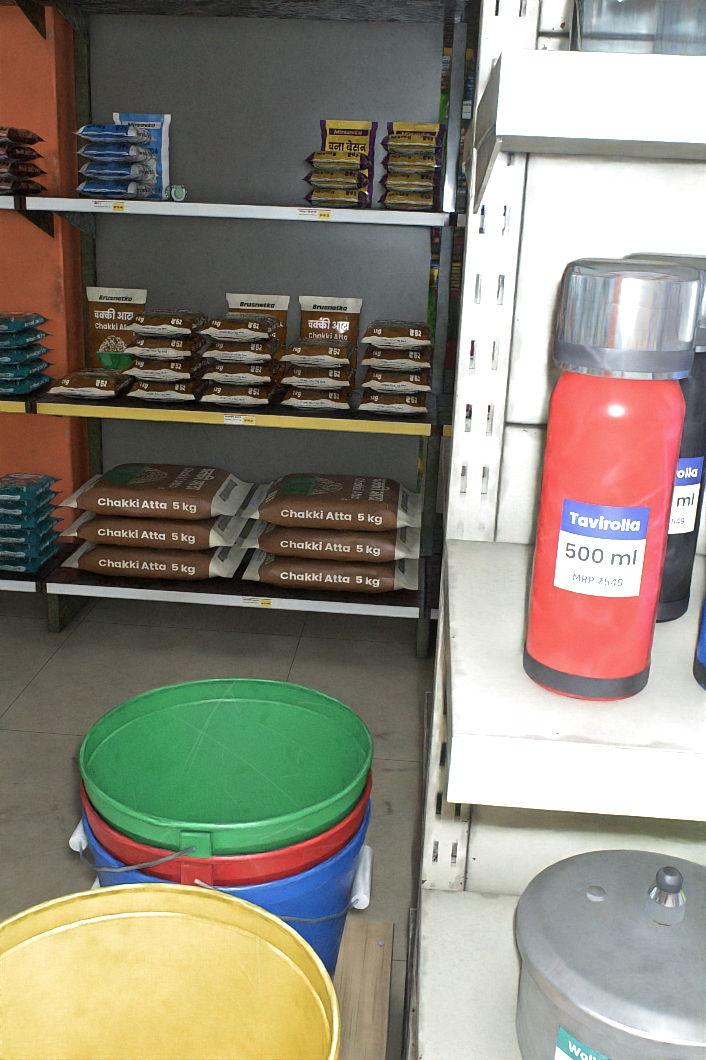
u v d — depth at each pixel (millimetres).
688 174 748
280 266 2757
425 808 931
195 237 2752
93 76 2648
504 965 851
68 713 2294
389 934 1453
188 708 1335
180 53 2614
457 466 820
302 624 2824
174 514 2597
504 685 588
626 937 714
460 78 2567
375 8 2379
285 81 2615
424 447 4905
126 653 2603
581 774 528
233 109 2646
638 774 525
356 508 2548
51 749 2144
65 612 2736
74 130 2729
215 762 1361
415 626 2841
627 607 554
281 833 1054
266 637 2731
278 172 2684
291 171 2681
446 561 803
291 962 887
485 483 878
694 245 762
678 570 674
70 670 2498
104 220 2757
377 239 2716
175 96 2647
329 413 2501
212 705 1345
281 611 2906
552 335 791
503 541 844
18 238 2697
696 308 518
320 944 1163
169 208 2329
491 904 925
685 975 682
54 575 2689
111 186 2373
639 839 919
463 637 650
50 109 2592
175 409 2477
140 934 943
